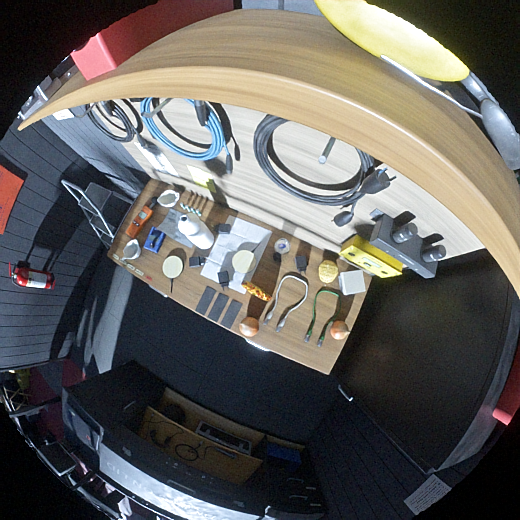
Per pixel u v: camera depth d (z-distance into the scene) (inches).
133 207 34.71
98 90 2.64
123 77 2.27
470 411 6.52
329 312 31.59
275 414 61.07
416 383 14.48
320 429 57.45
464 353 10.51
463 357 10.42
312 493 30.34
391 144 2.21
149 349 64.66
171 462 28.72
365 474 26.19
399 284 26.58
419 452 8.40
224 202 32.98
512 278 2.18
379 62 2.20
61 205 41.34
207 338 65.32
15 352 28.79
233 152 18.01
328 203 15.78
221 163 20.99
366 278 32.30
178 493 21.98
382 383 19.59
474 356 9.21
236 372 63.58
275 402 61.81
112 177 51.24
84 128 21.68
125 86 2.60
